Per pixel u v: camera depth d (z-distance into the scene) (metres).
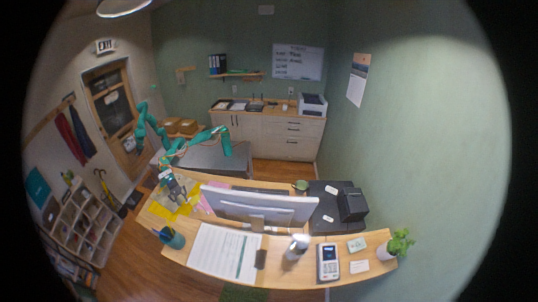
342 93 1.287
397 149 0.530
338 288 0.657
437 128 0.272
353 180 0.982
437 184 0.249
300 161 2.373
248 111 1.854
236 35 1.589
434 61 0.221
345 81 1.195
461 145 0.151
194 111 2.404
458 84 0.132
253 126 2.005
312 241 0.479
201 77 2.007
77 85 0.508
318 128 1.884
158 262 0.907
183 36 1.581
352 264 0.356
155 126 1.157
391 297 0.198
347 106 1.180
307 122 1.863
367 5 0.534
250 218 0.584
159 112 2.273
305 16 1.330
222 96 2.183
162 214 0.776
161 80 2.055
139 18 1.065
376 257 0.358
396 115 0.539
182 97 2.248
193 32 1.551
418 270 0.168
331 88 1.622
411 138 0.430
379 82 0.666
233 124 2.014
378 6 0.431
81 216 0.526
